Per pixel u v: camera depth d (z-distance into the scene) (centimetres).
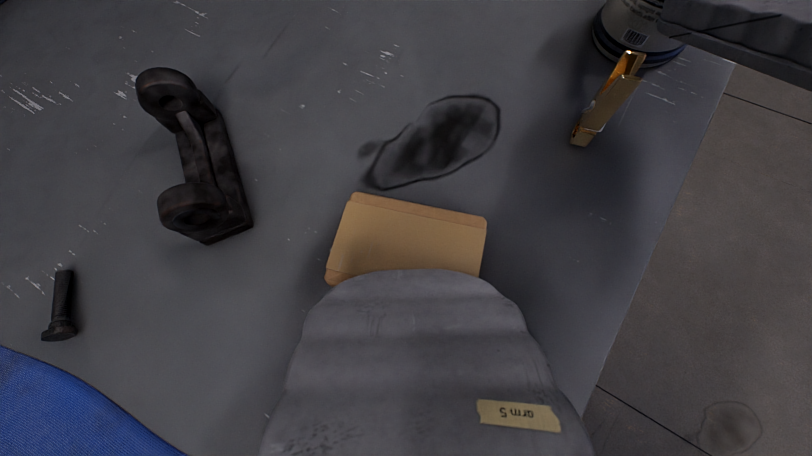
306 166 27.7
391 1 33.3
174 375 23.0
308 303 24.0
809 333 100.0
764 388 96.3
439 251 19.7
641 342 102.4
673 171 25.2
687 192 116.9
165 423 22.1
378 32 32.1
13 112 32.1
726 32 15.5
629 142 26.2
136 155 29.4
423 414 9.7
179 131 28.1
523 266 23.7
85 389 23.1
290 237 25.8
